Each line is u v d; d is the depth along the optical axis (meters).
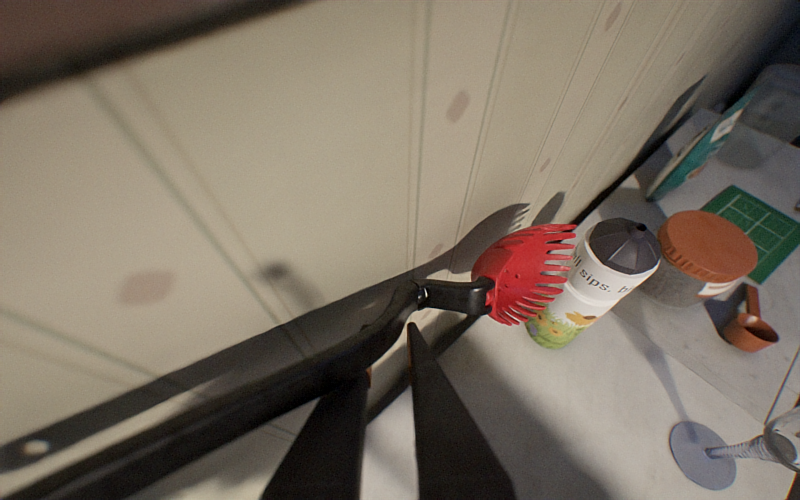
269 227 0.114
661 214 0.599
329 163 0.114
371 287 0.201
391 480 0.365
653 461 0.375
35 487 0.086
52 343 0.088
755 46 0.919
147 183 0.079
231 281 0.118
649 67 0.315
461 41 0.121
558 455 0.378
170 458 0.105
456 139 0.161
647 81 0.344
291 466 0.121
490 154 0.197
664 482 0.364
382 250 0.181
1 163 0.060
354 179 0.128
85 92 0.062
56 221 0.071
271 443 0.255
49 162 0.064
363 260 0.173
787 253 0.548
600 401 0.409
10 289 0.073
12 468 0.104
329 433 0.132
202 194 0.090
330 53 0.090
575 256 0.323
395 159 0.138
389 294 0.228
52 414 0.102
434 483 0.114
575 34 0.176
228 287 0.119
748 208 0.601
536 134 0.227
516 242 0.220
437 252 0.240
